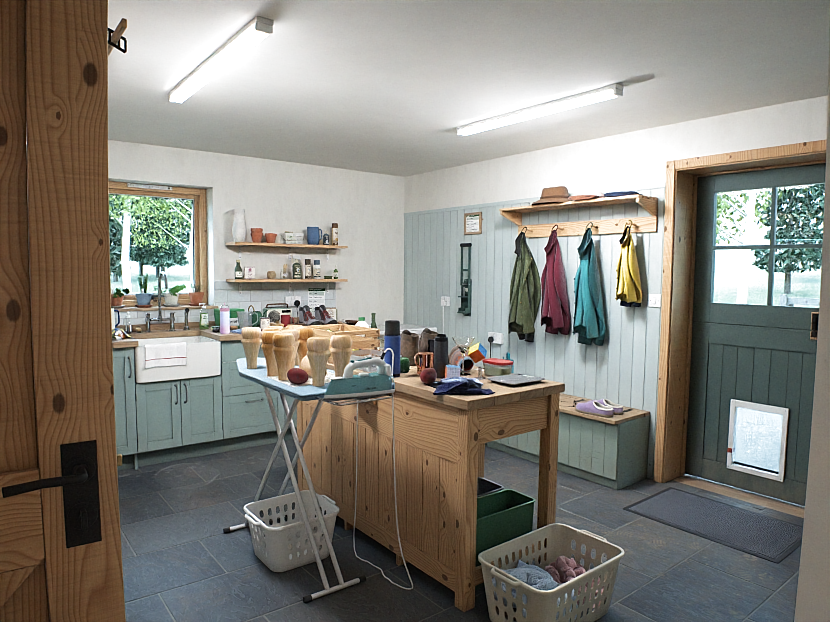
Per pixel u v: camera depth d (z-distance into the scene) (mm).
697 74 2714
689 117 3477
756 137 3247
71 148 973
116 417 3834
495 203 4886
